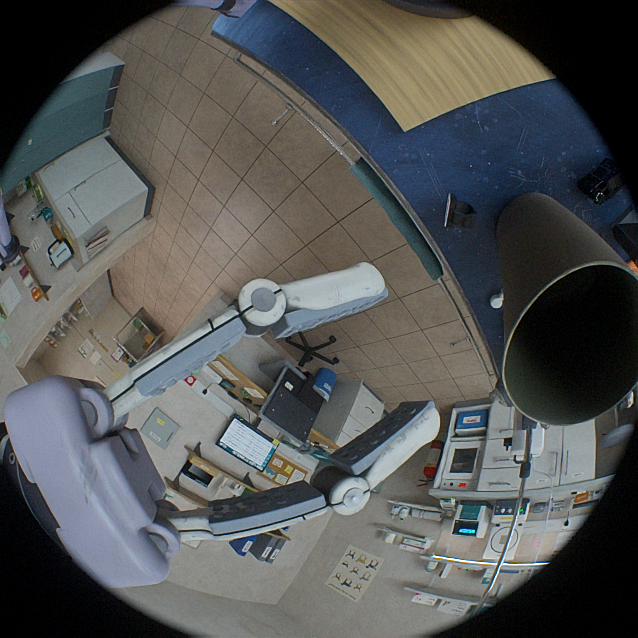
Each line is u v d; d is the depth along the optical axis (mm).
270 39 248
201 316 2212
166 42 681
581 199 206
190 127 1212
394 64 223
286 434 1613
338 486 54
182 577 1175
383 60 224
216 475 1690
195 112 1114
